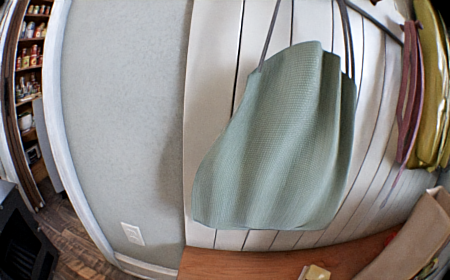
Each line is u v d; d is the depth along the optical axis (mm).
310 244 418
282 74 178
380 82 214
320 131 203
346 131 200
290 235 395
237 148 226
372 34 173
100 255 646
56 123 284
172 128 304
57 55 222
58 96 273
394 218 393
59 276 376
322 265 352
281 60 174
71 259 525
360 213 362
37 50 686
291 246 419
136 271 596
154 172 348
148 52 247
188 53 235
